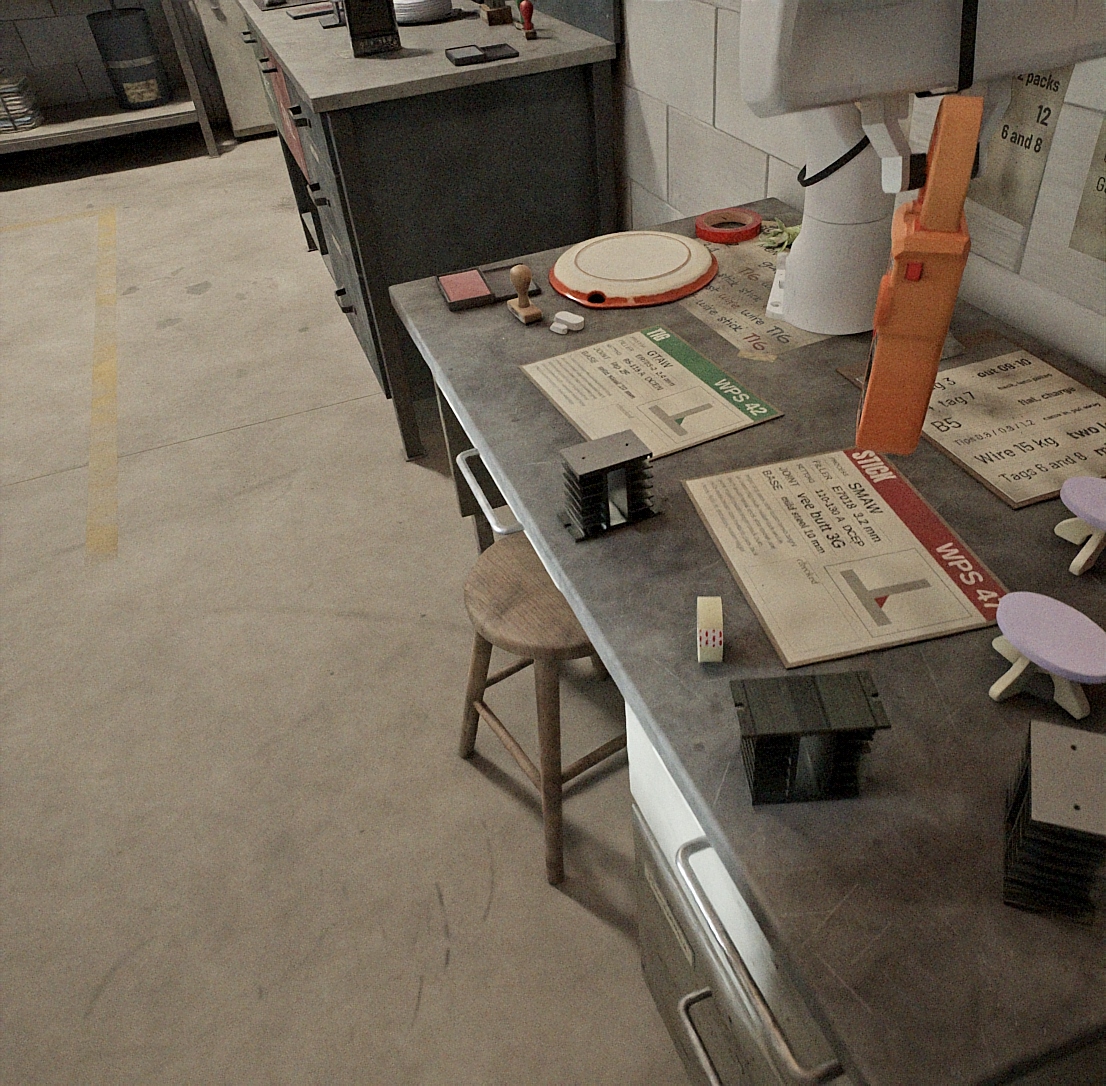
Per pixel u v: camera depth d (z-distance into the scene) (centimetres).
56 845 161.8
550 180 223.2
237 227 400.9
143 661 195.9
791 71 44.1
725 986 84.5
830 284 120.0
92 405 286.1
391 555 216.6
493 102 208.5
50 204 446.8
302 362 297.6
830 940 60.0
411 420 241.5
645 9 192.9
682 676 78.4
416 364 237.9
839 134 109.0
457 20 242.0
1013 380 109.5
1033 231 115.6
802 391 112.7
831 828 66.2
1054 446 98.7
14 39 485.7
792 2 42.7
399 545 219.4
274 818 162.2
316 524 228.7
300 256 369.0
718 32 169.5
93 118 474.0
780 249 144.7
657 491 99.4
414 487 237.7
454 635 193.8
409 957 140.6
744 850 65.4
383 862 153.6
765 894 62.8
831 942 59.9
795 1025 69.0
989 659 77.2
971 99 44.8
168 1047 133.5
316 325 318.3
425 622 197.7
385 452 251.9
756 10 44.7
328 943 143.5
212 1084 129.1
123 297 350.7
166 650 197.9
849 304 120.7
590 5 211.4
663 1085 124.1
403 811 160.9
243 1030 134.4
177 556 223.2
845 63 44.7
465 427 117.7
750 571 87.7
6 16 480.0
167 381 294.6
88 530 234.6
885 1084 53.3
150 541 228.9
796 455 102.3
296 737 176.0
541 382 119.6
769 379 115.6
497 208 222.4
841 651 78.9
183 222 411.5
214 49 474.2
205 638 199.8
